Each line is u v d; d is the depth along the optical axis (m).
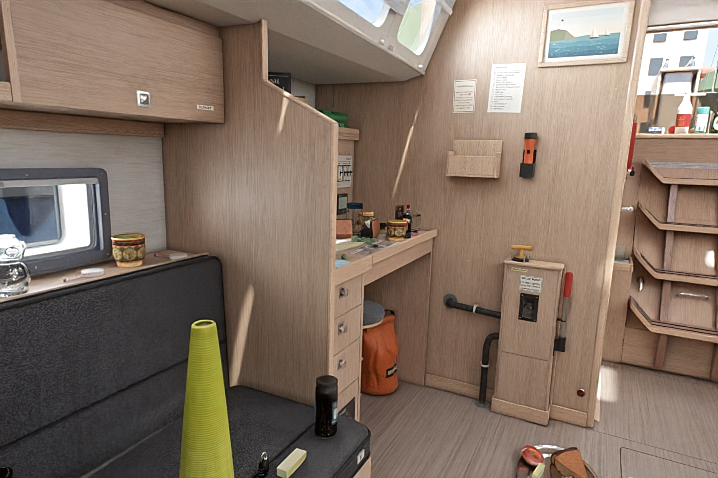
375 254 1.780
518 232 2.272
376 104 2.496
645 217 3.174
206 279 1.514
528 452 1.977
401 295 2.574
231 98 1.477
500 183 2.276
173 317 1.403
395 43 1.941
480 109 2.267
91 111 1.169
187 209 1.629
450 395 2.508
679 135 3.229
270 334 1.549
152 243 1.647
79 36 1.080
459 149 2.328
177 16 1.317
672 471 1.982
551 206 2.191
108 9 1.132
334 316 1.602
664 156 3.295
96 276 1.326
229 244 1.569
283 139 1.415
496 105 2.232
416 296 2.535
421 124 2.404
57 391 1.120
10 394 1.033
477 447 2.076
